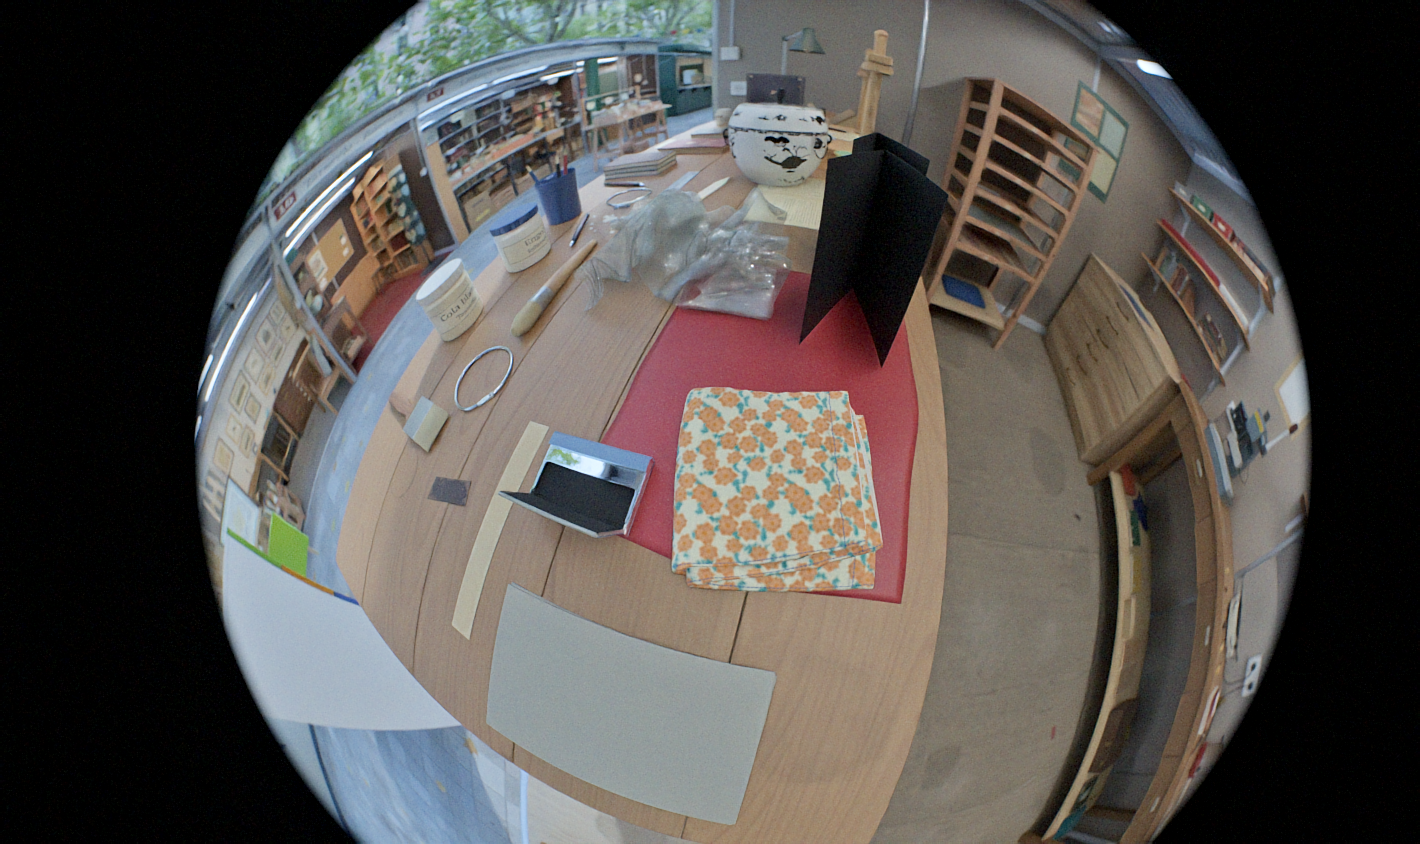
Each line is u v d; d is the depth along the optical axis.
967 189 0.931
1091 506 1.175
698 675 0.188
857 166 0.197
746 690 0.184
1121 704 0.451
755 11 0.507
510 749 0.139
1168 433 0.774
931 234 0.185
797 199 0.497
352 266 1.667
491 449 0.262
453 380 0.303
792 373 0.304
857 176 0.208
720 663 0.193
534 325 0.338
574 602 0.209
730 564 0.218
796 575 0.220
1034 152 0.756
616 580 0.219
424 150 1.026
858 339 0.328
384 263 2.196
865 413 0.286
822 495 0.241
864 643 0.202
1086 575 1.008
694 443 0.255
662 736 0.165
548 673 0.177
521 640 0.186
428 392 0.295
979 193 0.918
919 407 0.292
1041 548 1.093
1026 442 1.340
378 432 0.267
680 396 0.288
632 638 0.197
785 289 0.361
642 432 0.273
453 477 0.246
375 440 0.261
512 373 0.304
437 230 2.135
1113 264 0.984
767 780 0.153
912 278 0.225
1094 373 1.174
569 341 0.323
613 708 0.172
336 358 1.175
